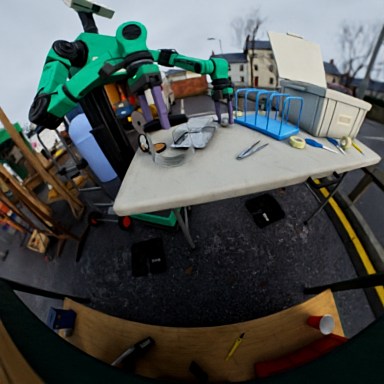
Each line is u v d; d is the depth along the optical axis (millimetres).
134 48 143
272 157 304
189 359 266
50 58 124
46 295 350
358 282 166
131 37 125
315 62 300
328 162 249
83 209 1375
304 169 252
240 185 263
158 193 288
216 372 205
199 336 343
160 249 908
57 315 289
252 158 315
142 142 419
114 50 161
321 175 252
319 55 267
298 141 310
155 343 329
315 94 261
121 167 724
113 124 599
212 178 289
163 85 2735
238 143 380
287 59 341
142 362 252
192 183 290
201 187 276
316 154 282
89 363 69
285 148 325
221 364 230
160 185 306
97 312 428
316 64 304
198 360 258
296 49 294
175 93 7081
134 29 115
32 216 621
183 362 256
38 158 801
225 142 396
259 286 615
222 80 346
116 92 3183
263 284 616
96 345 285
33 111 139
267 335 278
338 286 255
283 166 273
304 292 481
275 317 324
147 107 266
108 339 323
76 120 1099
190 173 316
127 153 747
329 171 242
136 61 161
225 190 266
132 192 309
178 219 545
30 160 677
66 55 154
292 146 327
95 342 297
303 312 287
